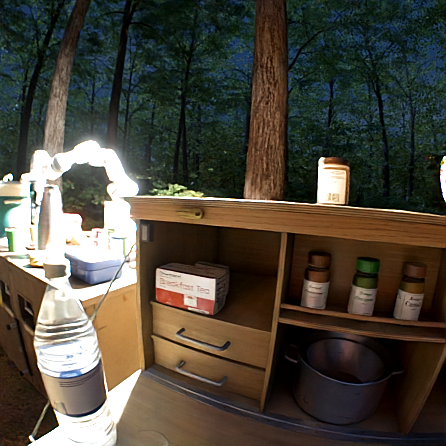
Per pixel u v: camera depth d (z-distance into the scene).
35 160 0.983
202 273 0.474
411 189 18.732
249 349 0.421
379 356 0.416
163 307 0.488
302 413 0.382
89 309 0.560
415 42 6.876
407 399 0.319
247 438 0.327
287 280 0.409
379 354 0.434
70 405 0.229
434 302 0.324
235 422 0.365
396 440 0.272
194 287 0.460
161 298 0.492
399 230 0.268
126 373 0.683
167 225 0.543
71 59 3.825
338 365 0.501
